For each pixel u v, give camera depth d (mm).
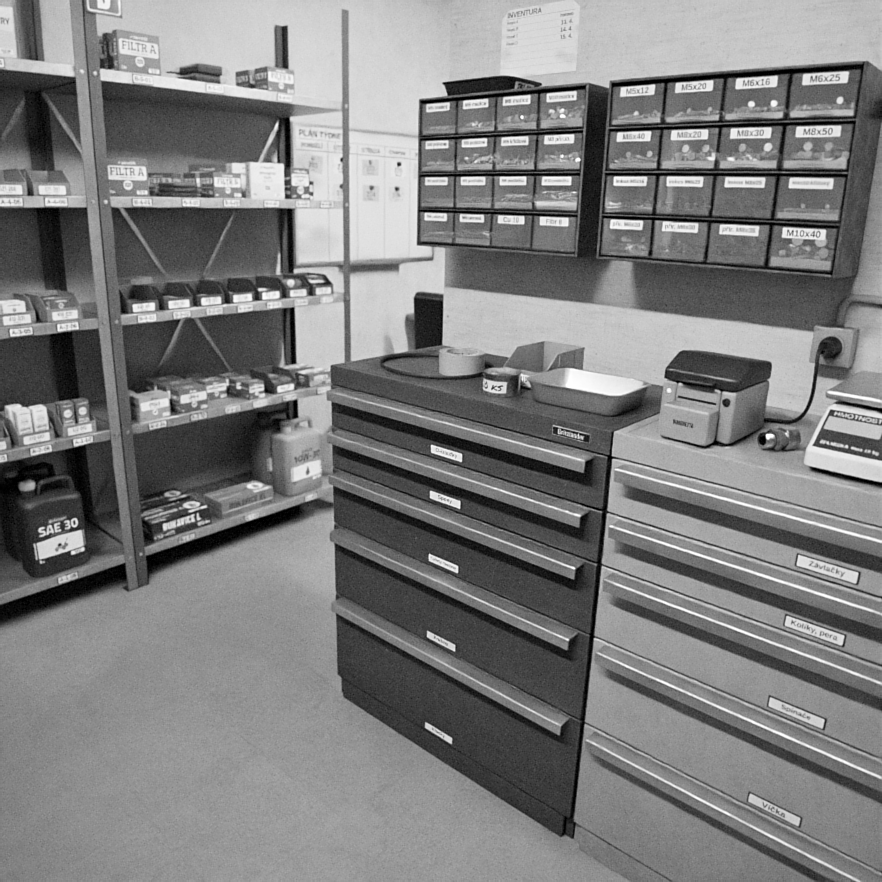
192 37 2681
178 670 2110
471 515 1545
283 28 2930
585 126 1461
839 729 1114
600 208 1477
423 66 3554
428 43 3545
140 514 2501
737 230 1308
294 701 1994
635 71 1518
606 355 1706
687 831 1342
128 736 1837
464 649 1644
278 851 1518
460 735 1715
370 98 3359
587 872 1484
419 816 1621
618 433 1274
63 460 2673
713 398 1206
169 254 2808
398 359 1833
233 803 1640
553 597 1443
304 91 3091
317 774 1736
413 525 1672
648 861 1417
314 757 1790
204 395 2612
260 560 2782
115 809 1608
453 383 1599
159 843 1525
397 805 1650
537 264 1780
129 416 2397
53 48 2343
